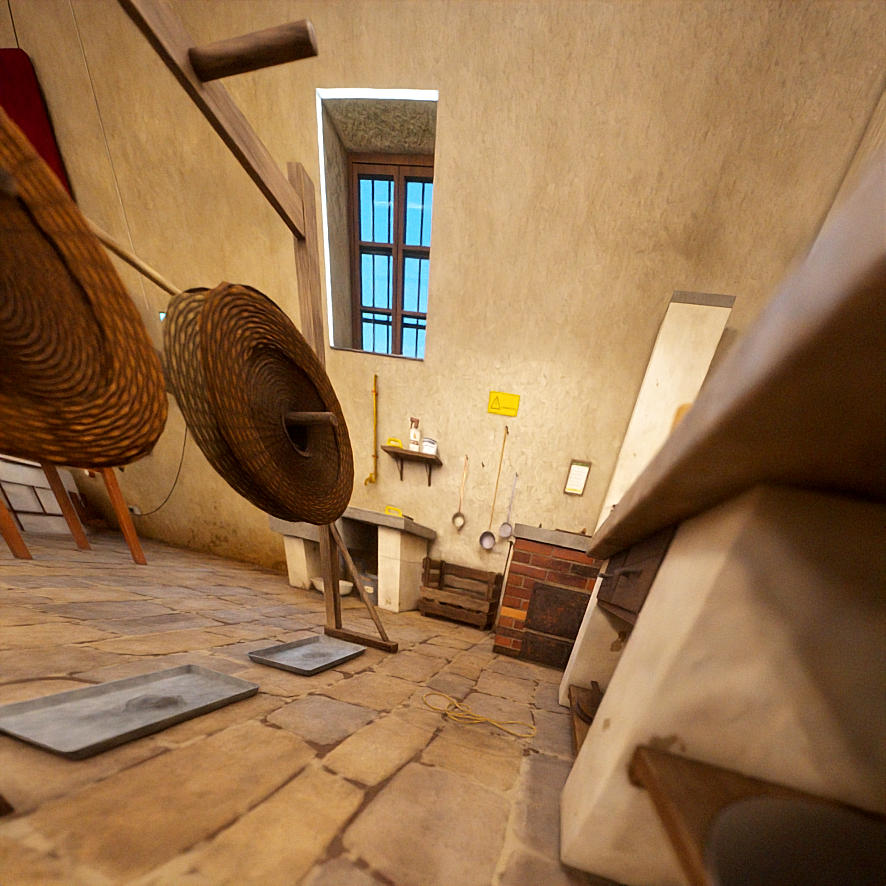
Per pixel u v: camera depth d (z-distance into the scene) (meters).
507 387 2.183
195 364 0.744
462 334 2.113
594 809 0.523
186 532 3.390
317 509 1.074
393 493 2.688
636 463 2.052
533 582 1.768
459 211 1.866
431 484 2.582
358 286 2.340
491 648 2.143
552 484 2.377
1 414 0.496
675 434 0.345
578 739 0.870
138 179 2.157
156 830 0.507
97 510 3.551
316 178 1.949
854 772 0.389
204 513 3.230
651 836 0.519
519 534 1.656
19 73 2.017
